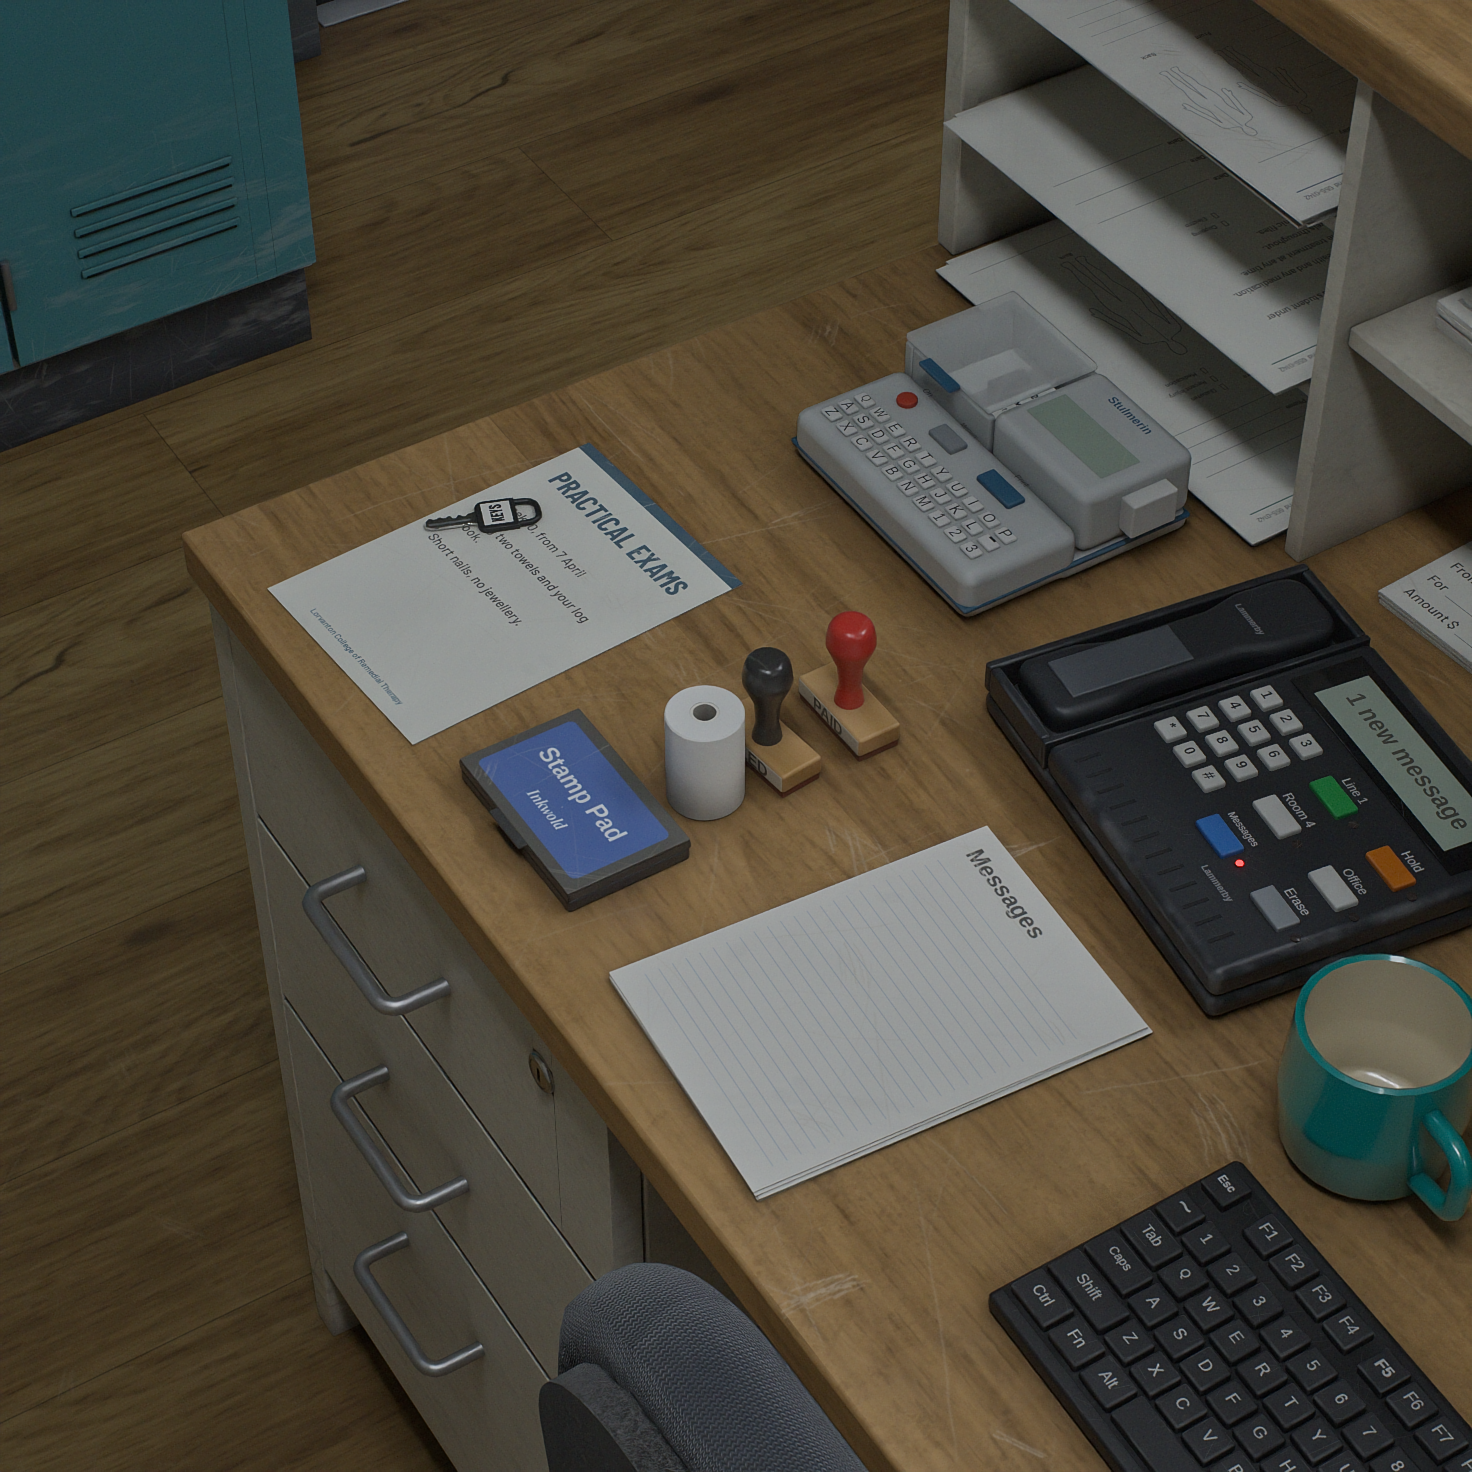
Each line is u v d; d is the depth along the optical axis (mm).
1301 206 1637
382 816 1665
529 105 3402
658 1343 1114
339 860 1811
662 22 3515
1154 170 1848
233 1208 2387
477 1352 1948
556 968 1570
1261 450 1835
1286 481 1816
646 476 1830
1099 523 1747
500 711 1696
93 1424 2255
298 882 1908
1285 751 1623
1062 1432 1384
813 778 1658
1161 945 1565
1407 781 1606
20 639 2822
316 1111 2090
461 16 3523
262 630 1740
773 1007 1547
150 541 2913
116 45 2755
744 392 1884
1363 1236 1456
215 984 2541
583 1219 1667
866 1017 1543
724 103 3404
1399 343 1661
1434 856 1572
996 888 1601
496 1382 1953
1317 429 1713
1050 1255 1449
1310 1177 1468
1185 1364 1383
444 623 1743
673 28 3506
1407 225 1645
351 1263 2170
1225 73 1722
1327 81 1717
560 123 3379
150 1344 2302
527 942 1582
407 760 1671
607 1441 1122
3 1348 2300
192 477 2976
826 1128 1495
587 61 3461
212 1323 2315
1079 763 1618
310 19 3433
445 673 1715
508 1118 1716
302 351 3108
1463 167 1641
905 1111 1502
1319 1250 1451
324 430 3024
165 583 2873
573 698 1703
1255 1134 1497
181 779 2701
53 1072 2478
